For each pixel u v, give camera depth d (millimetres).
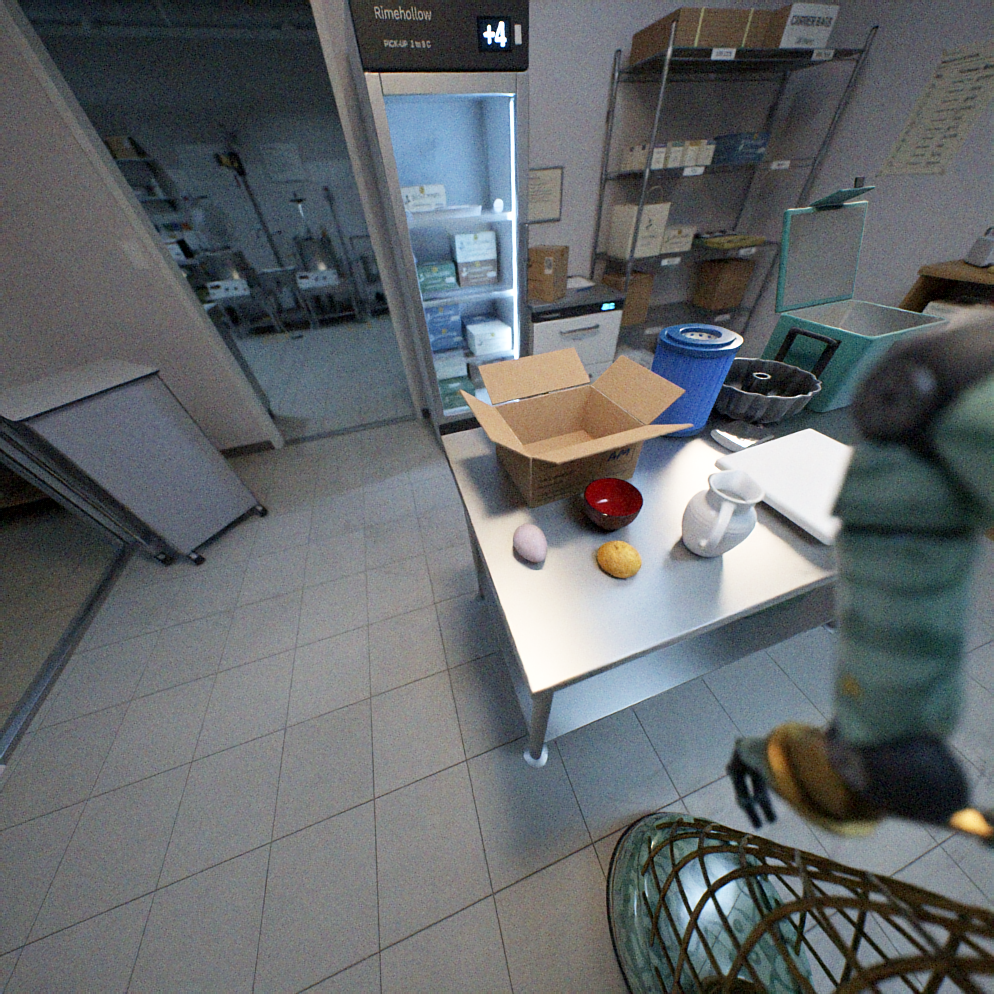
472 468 822
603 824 965
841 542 194
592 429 867
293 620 1479
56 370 1667
